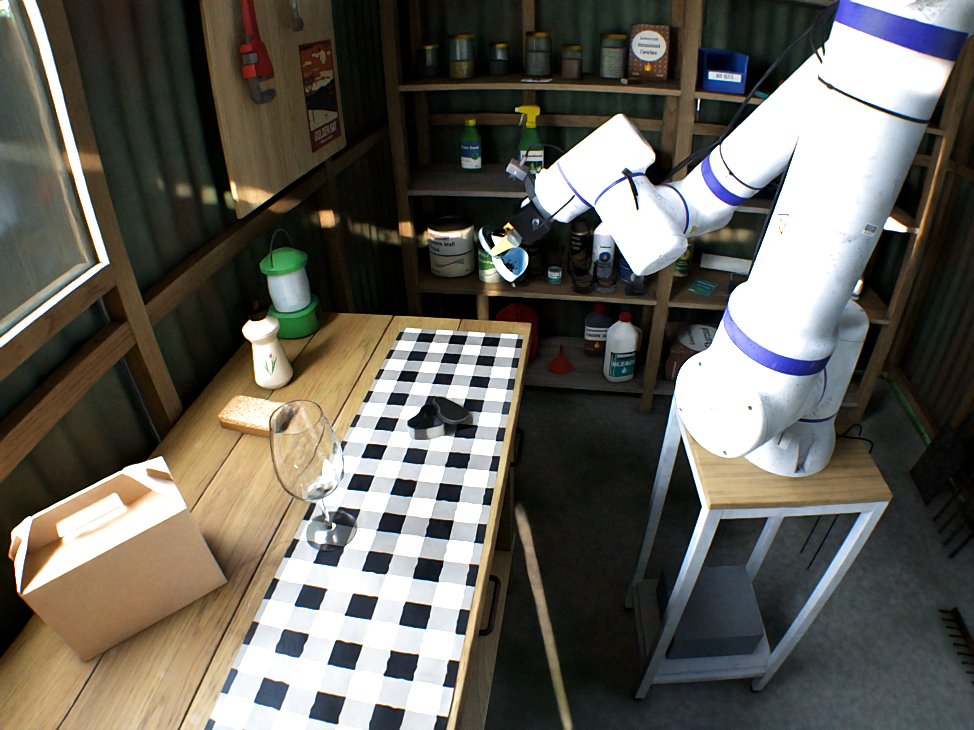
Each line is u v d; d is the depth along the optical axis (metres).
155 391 0.900
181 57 0.906
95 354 0.750
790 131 0.696
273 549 0.720
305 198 1.407
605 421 2.243
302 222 1.500
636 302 2.008
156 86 0.862
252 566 0.695
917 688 1.220
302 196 1.388
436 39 1.971
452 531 0.745
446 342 1.130
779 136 0.713
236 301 1.215
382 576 0.686
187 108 0.960
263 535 0.739
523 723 1.284
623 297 2.016
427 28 1.938
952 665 1.255
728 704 1.278
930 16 0.381
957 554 1.559
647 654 1.283
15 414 0.623
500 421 0.929
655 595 1.424
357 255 1.947
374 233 2.073
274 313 1.133
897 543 1.636
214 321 1.146
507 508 1.387
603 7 1.815
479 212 2.350
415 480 0.824
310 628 0.622
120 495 0.576
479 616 0.657
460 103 2.106
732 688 1.315
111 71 0.739
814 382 0.697
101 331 0.794
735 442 0.738
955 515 1.583
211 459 0.863
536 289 2.079
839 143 0.498
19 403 0.655
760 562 1.392
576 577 1.653
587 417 2.267
